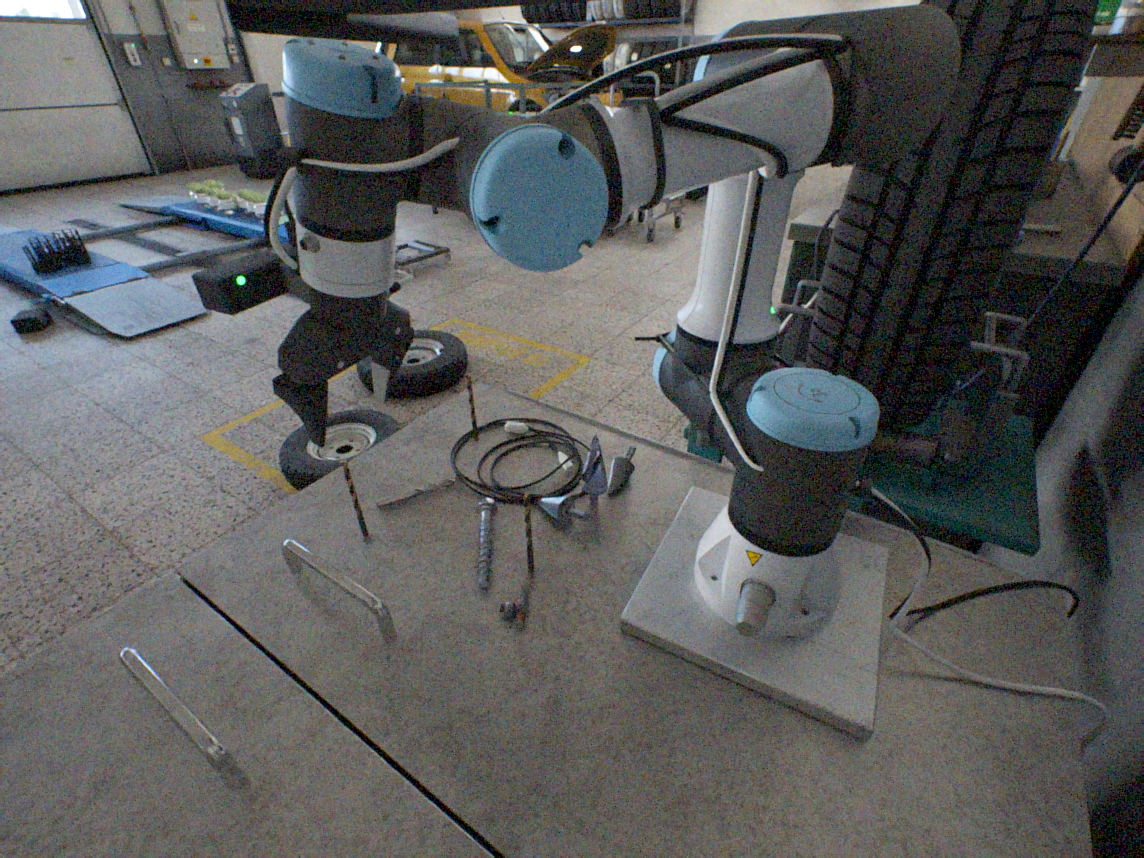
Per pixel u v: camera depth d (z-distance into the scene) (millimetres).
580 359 2605
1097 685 651
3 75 5703
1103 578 726
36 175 6130
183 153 7236
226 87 7436
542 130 236
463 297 3306
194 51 6892
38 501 1784
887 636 482
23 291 3449
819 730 415
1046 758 397
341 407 2258
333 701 437
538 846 355
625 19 8047
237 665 464
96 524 1693
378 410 2237
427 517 613
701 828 363
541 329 2902
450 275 3649
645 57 8013
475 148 263
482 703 435
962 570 544
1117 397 888
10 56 5704
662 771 392
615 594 522
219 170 7333
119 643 482
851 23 294
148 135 6895
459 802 377
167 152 7111
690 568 526
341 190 323
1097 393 978
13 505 1769
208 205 4764
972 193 535
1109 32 1322
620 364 2561
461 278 3597
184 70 6999
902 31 274
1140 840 496
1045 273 1041
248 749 407
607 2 7931
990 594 519
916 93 286
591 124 259
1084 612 743
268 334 2874
